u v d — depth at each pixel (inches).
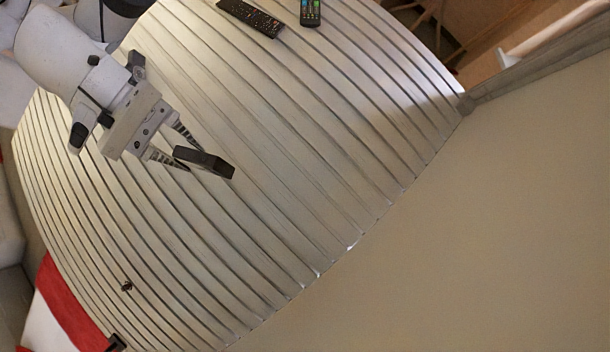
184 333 17.60
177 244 17.94
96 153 18.09
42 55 4.61
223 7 18.11
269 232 18.09
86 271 17.60
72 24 5.53
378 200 18.28
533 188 6.11
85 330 23.99
